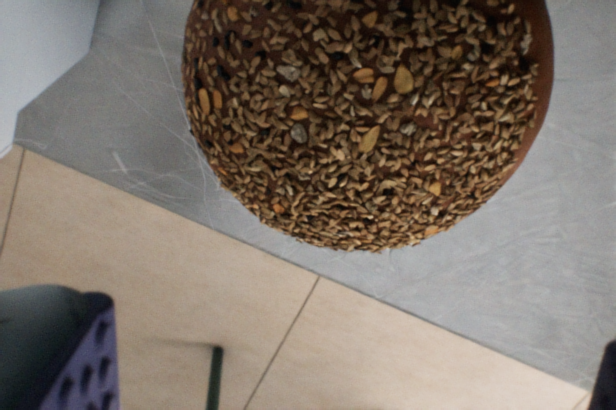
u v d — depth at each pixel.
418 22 0.145
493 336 0.256
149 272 1.489
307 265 0.250
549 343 0.254
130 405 1.711
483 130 0.157
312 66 0.150
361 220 0.171
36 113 0.233
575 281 0.239
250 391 1.633
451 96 0.152
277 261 1.431
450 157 0.158
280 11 0.149
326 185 0.164
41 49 0.179
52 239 1.477
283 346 1.548
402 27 0.145
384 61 0.146
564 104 0.208
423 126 0.153
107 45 0.217
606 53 0.199
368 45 0.147
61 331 0.062
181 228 1.419
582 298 0.242
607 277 0.237
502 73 0.153
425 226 0.174
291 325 1.514
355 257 0.246
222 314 1.523
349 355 1.536
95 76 0.223
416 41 0.147
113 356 0.070
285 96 0.153
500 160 0.164
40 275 1.533
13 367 0.057
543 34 0.162
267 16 0.150
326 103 0.152
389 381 1.560
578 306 0.244
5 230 1.482
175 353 1.601
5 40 0.147
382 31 0.146
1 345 0.059
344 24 0.147
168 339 1.582
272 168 0.164
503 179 0.171
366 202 0.165
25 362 0.058
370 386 1.575
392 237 0.176
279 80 0.153
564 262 0.236
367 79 0.149
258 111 0.157
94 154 0.238
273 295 1.477
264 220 0.184
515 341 0.256
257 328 1.530
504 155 0.164
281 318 1.507
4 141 0.169
